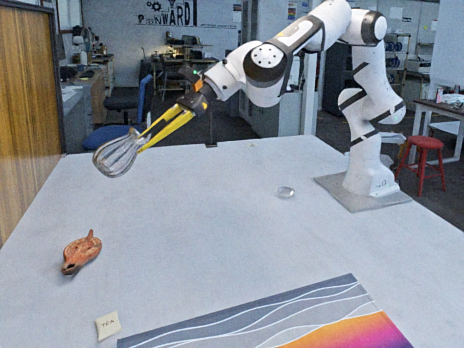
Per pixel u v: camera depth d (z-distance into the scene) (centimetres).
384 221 103.1
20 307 65.8
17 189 94.2
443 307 70.6
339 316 67.1
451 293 74.6
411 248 90.2
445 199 268.5
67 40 513.6
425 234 97.0
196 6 736.0
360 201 112.7
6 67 89.8
